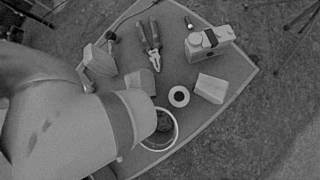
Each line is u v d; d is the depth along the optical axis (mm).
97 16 1229
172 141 192
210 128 777
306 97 539
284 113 610
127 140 88
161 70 293
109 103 88
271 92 665
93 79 353
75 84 80
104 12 1200
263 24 712
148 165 277
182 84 276
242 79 238
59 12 1666
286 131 585
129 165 290
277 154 583
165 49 296
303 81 565
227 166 700
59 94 61
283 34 646
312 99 516
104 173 264
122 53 331
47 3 2204
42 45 1694
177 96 276
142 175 868
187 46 214
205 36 194
